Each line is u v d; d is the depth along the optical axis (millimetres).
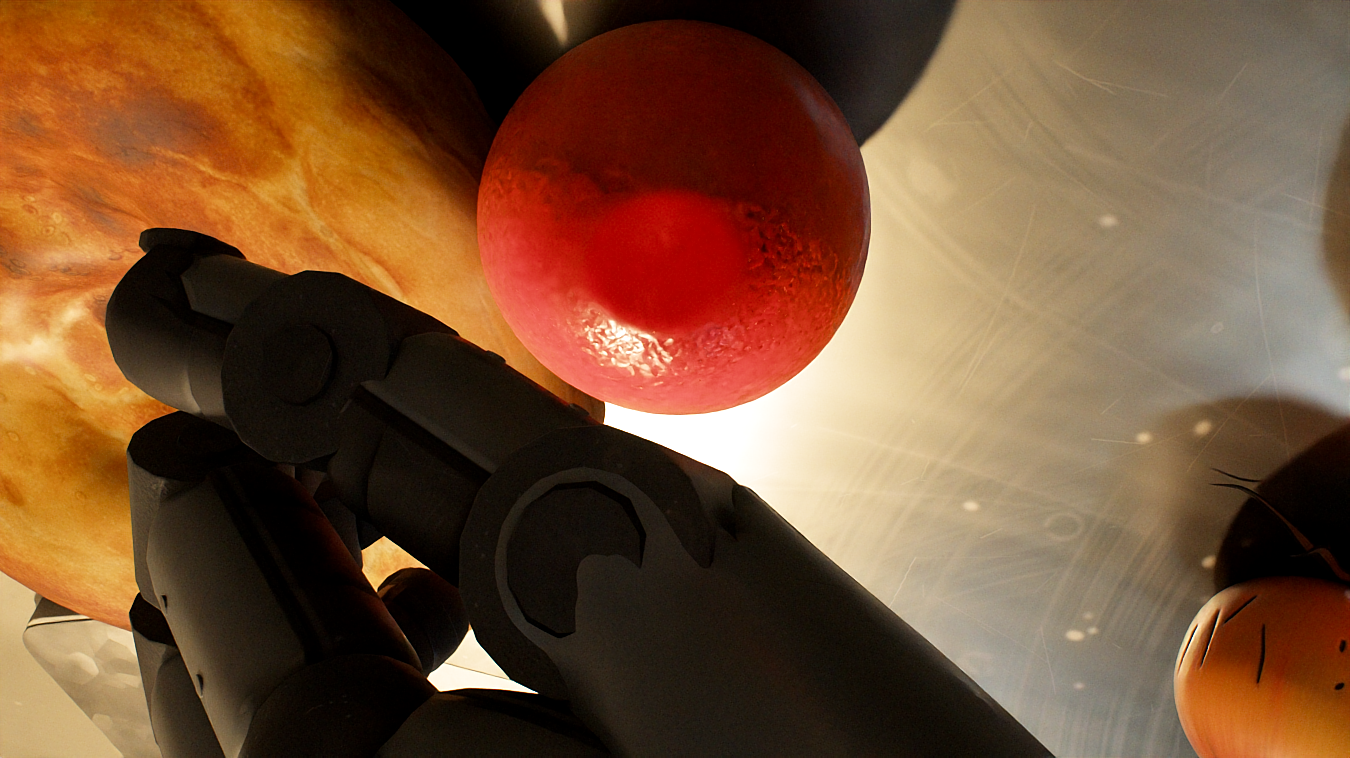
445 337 126
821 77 284
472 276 283
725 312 235
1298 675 302
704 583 104
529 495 111
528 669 108
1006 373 325
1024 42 271
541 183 236
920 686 100
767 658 99
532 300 242
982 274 308
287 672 114
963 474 349
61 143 283
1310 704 299
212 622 121
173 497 137
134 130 271
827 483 359
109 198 298
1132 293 304
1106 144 282
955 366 327
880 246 308
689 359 240
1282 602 315
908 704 98
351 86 266
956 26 272
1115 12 264
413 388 119
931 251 307
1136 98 275
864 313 321
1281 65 265
